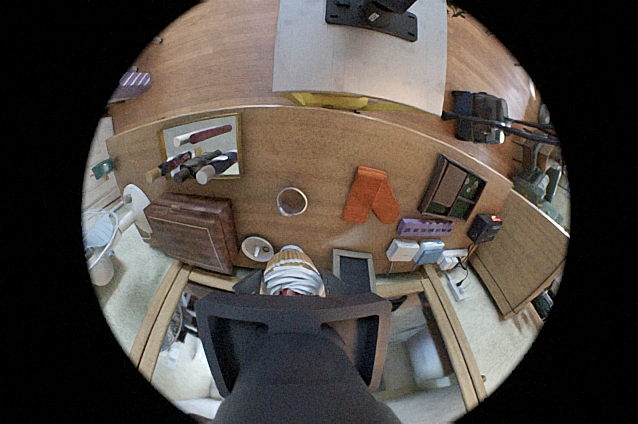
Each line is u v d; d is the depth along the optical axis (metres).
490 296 0.484
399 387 0.209
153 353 0.140
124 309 0.203
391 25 0.151
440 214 0.410
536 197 0.780
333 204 0.388
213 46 0.540
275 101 0.874
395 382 0.222
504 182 0.372
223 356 0.055
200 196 0.339
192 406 0.094
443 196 0.363
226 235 0.348
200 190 0.337
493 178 0.363
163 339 0.188
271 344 0.050
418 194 0.386
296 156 0.319
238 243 0.436
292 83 0.232
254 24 0.508
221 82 0.726
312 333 0.062
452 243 0.523
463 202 0.403
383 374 0.245
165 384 0.101
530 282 0.265
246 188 0.349
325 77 0.230
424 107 0.259
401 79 0.228
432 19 0.128
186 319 0.266
